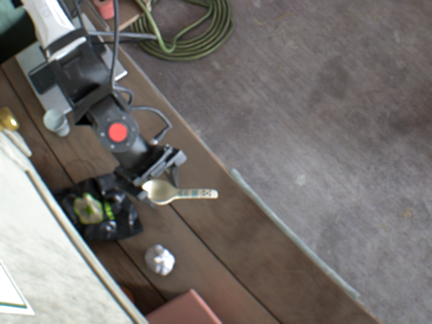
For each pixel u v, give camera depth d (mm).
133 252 923
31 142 1042
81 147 1047
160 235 949
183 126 1094
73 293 367
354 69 2206
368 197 1874
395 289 1654
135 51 2203
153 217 971
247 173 1915
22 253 318
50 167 1013
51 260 386
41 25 714
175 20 2308
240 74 2167
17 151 611
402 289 1653
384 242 1766
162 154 737
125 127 658
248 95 2111
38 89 1099
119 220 952
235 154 1958
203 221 973
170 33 2267
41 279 312
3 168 476
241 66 2189
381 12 2390
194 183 1020
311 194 1876
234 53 2225
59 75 687
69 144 1048
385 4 2419
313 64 2212
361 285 1665
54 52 697
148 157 738
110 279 562
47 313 266
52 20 718
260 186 1886
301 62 2215
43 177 997
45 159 1022
